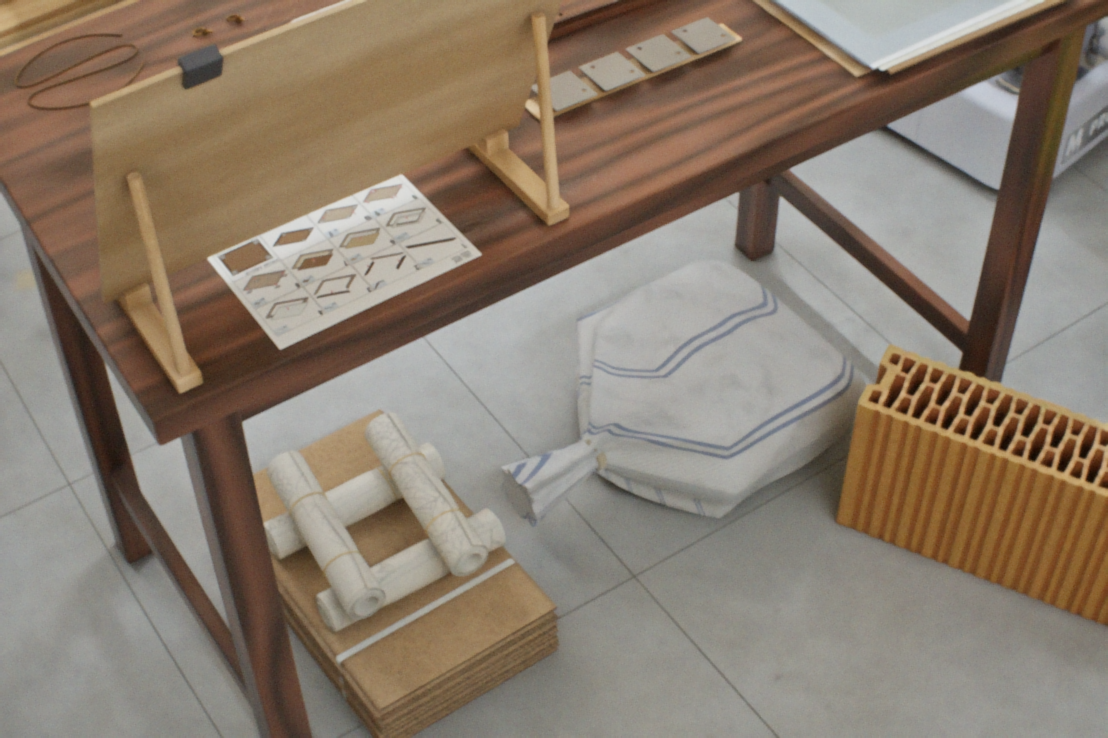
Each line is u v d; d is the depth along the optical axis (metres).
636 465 2.307
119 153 1.238
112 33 1.779
